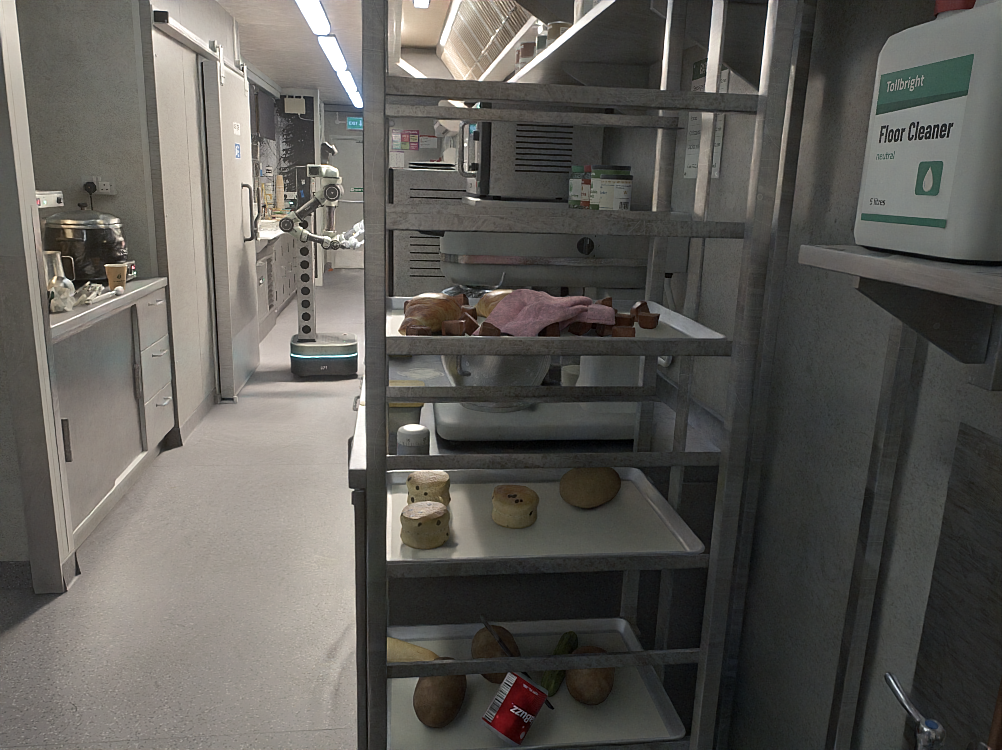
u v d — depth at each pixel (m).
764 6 1.381
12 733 2.007
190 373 4.354
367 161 0.869
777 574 1.419
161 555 2.962
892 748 1.090
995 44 0.630
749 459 1.431
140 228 3.860
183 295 4.210
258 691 2.202
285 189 10.067
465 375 1.561
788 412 1.379
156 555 2.961
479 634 1.334
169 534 3.136
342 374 5.603
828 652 1.251
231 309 4.923
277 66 7.888
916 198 0.721
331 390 5.327
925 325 0.845
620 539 1.147
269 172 8.945
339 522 3.296
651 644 1.598
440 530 1.102
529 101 0.900
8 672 2.248
